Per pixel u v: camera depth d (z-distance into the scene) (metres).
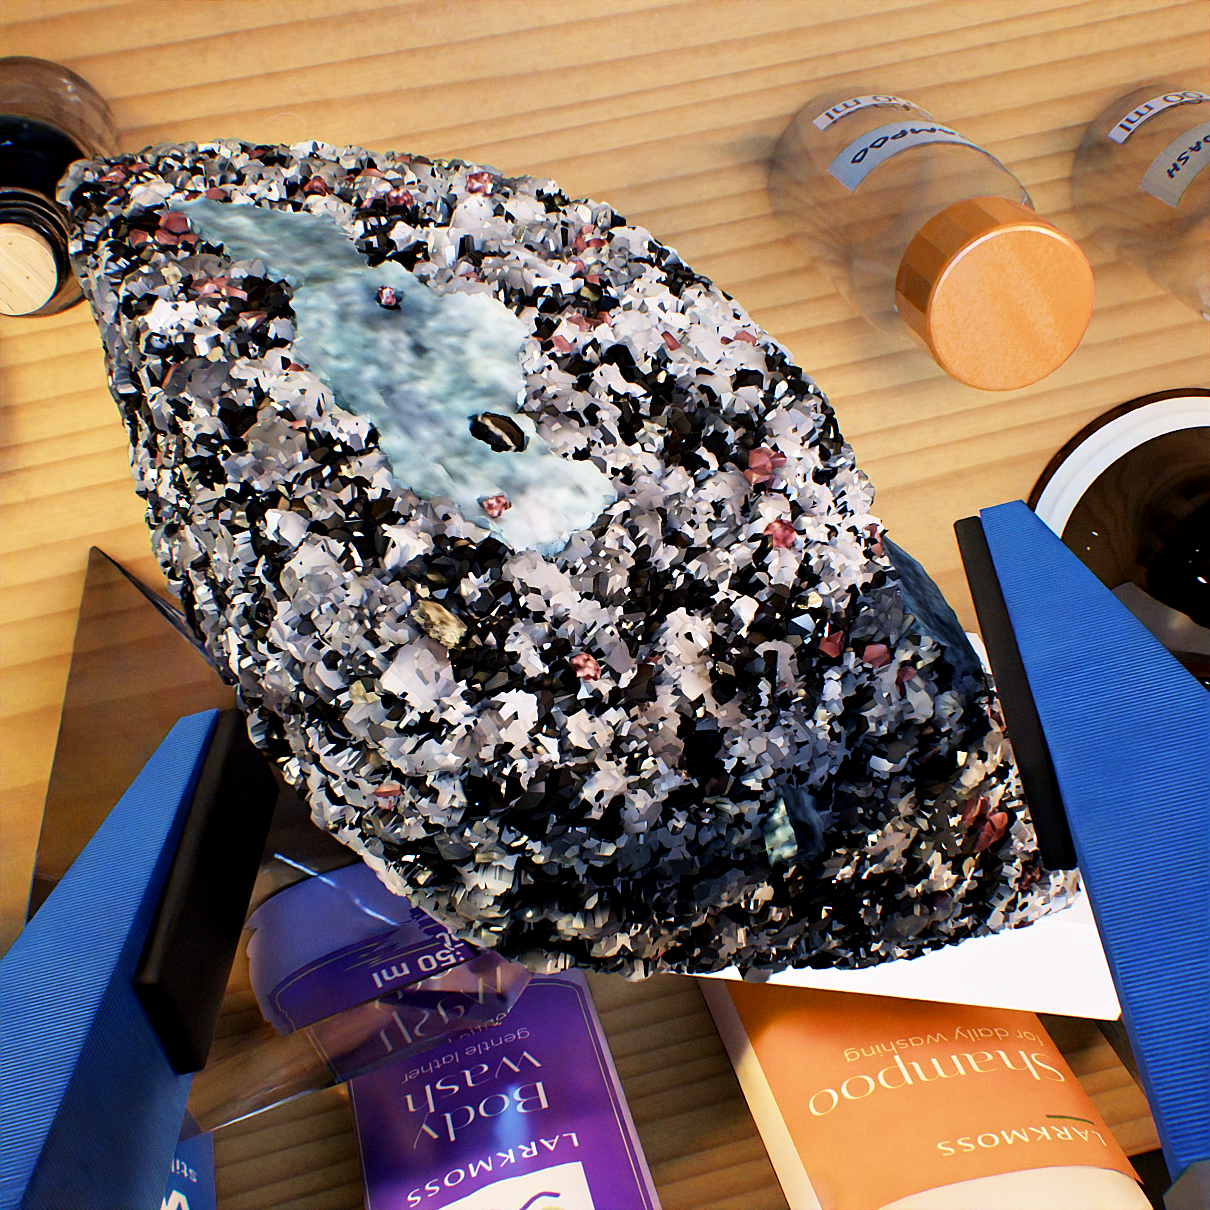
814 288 0.542
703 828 0.134
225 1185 0.621
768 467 0.149
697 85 0.514
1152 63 0.535
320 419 0.143
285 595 0.135
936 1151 0.488
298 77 0.495
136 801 0.154
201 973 0.142
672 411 0.151
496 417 0.145
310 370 0.146
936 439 0.567
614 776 0.129
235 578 0.142
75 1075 0.126
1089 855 0.115
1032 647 0.136
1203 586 0.531
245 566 0.138
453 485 0.140
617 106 0.513
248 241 0.159
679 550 0.142
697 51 0.511
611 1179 0.515
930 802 0.144
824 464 0.153
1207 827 0.114
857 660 0.143
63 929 0.141
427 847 0.136
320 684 0.133
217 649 0.153
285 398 0.144
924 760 0.143
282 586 0.134
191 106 0.493
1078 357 0.565
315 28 0.491
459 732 0.127
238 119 0.496
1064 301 0.437
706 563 0.141
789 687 0.139
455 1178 0.524
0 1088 0.126
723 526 0.144
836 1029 0.530
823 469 0.153
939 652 0.146
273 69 0.493
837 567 0.146
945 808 0.144
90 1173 0.125
